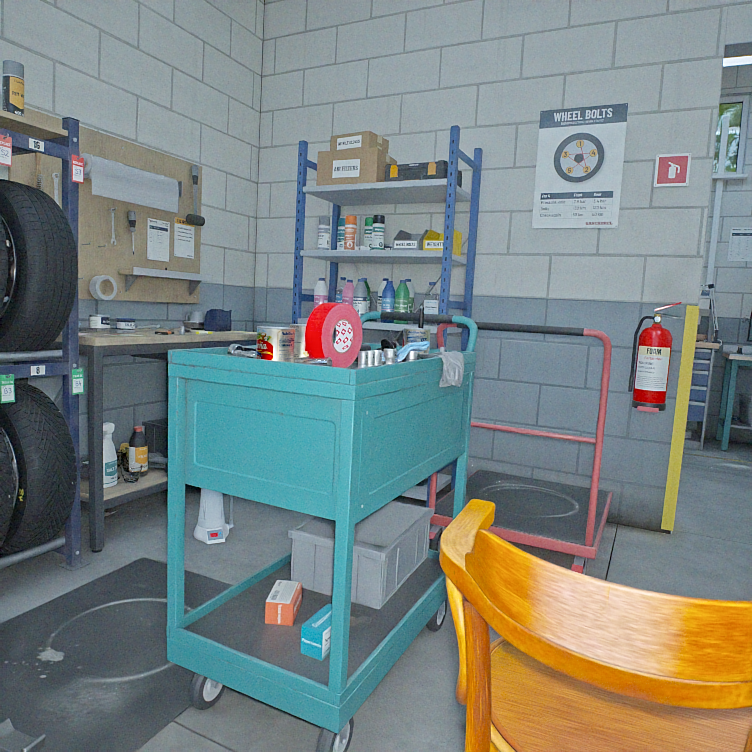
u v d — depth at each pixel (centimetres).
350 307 130.7
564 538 214.8
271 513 280.1
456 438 167.9
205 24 317.1
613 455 288.0
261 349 119.5
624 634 55.5
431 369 141.9
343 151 304.1
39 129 187.1
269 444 120.7
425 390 140.8
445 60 310.1
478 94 303.8
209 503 243.3
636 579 227.4
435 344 326.1
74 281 190.9
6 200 181.6
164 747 128.4
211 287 343.5
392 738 135.5
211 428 127.6
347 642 114.8
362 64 332.2
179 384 127.6
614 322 282.9
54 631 169.8
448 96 311.1
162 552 229.7
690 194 263.5
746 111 495.8
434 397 147.1
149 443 292.4
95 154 262.8
